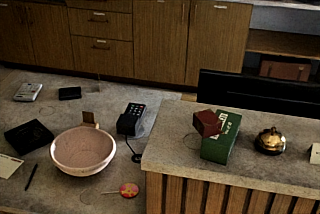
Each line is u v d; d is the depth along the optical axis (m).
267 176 0.961
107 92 1.864
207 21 2.769
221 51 2.890
